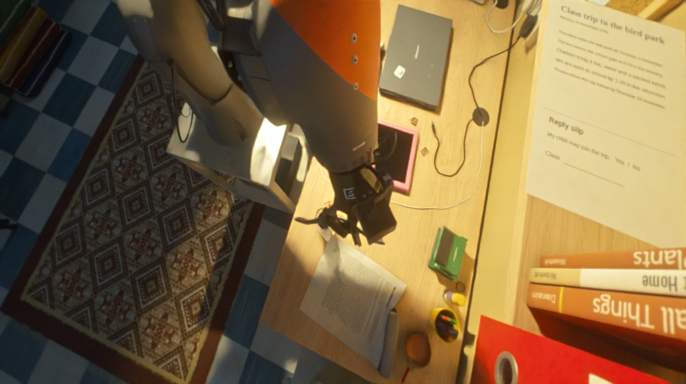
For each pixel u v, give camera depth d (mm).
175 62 522
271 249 1493
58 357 1371
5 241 1524
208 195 1573
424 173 808
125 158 1638
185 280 1455
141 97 1744
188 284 1450
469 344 687
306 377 791
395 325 651
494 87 879
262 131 882
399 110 862
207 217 1540
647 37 359
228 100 733
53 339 1388
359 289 727
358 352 689
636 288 180
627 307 182
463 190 793
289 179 1288
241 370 1346
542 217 301
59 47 1797
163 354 1366
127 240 1513
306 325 707
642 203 304
